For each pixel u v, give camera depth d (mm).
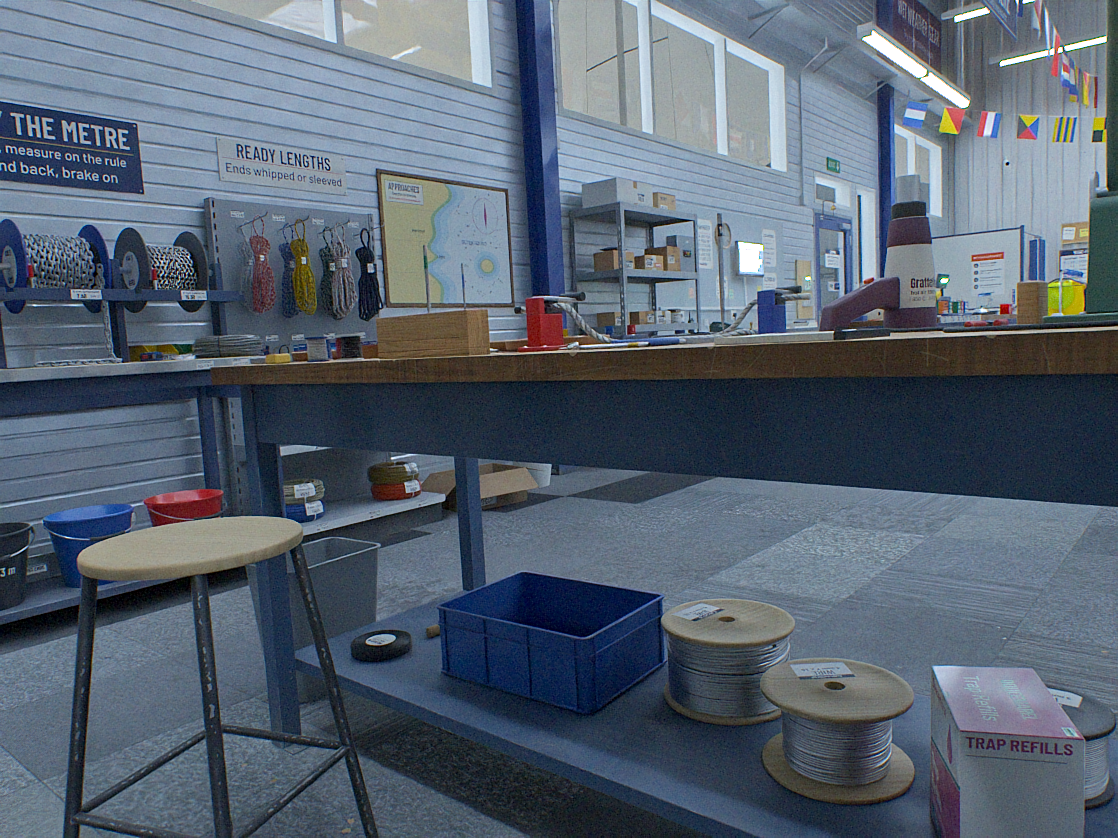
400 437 1453
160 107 3546
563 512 4240
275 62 3943
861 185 9983
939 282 6281
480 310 1331
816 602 2643
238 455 3738
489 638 1630
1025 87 12018
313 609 1333
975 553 3099
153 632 2698
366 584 2206
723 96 7380
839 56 9322
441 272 4779
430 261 4713
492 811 1558
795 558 3162
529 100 5320
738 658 1435
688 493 4567
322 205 4162
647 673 1652
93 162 3328
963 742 940
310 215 4025
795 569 3018
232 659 2417
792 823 1141
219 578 3319
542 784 1643
